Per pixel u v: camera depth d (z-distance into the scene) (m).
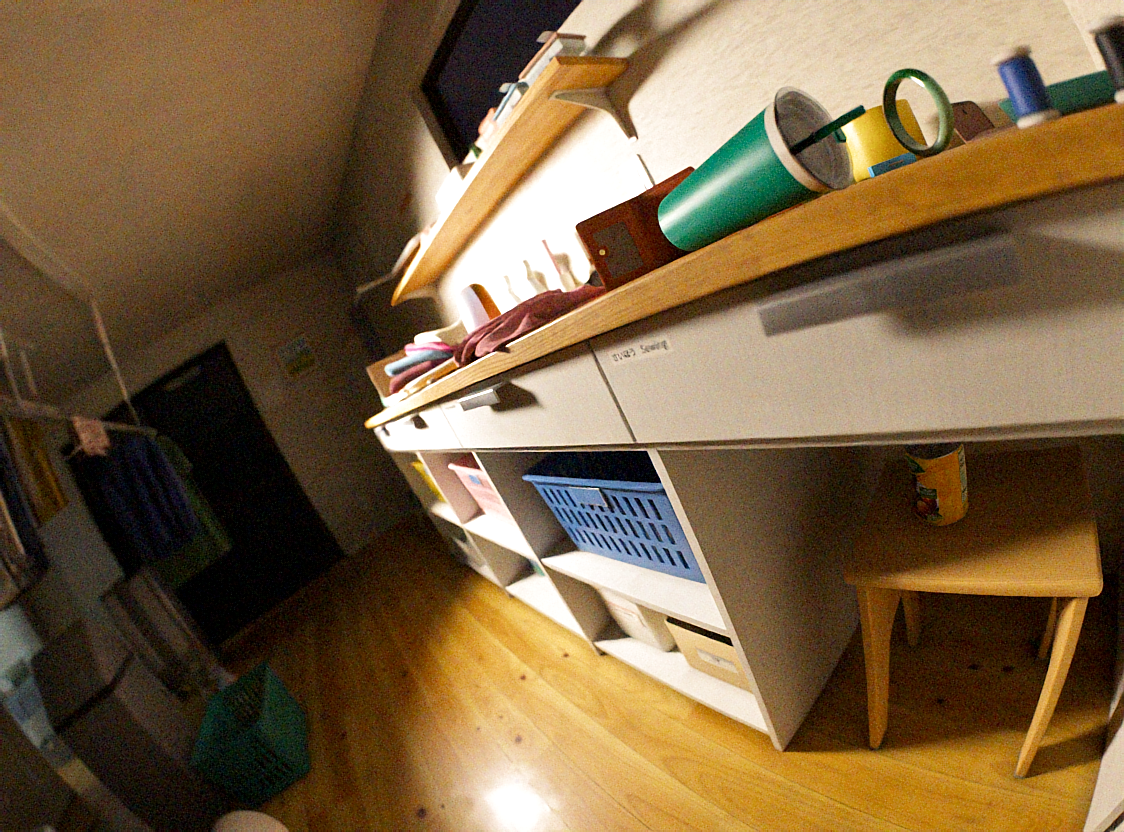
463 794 0.847
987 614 0.607
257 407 2.947
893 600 0.535
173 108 0.976
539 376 0.570
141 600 1.821
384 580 2.441
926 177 0.152
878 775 0.493
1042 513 0.329
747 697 0.746
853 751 0.562
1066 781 0.249
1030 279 0.145
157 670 1.773
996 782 0.342
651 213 0.593
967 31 0.321
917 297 0.182
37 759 0.921
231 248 2.215
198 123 1.142
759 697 0.602
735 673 0.750
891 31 0.409
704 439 0.403
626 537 0.800
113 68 0.623
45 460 1.091
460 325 1.237
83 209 1.003
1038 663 0.445
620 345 0.424
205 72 0.939
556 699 1.056
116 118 0.800
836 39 0.480
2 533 0.632
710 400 0.373
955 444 0.399
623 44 0.754
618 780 0.749
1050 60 0.247
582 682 1.077
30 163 0.606
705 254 0.277
